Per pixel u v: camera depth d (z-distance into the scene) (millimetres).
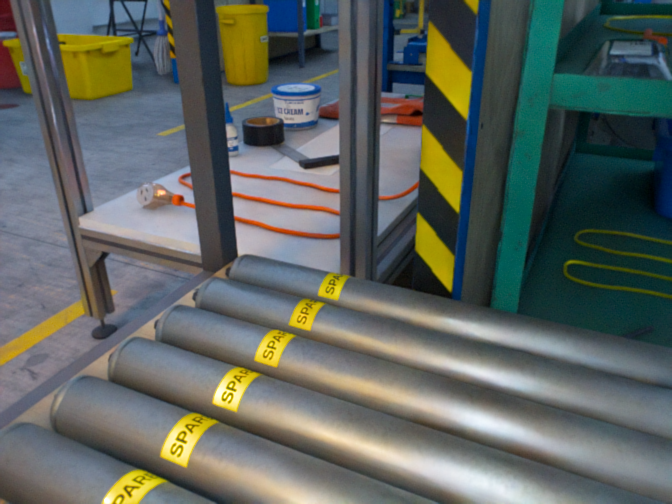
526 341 499
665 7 1384
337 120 1589
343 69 673
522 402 418
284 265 608
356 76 682
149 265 1384
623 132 1672
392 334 497
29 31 867
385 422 400
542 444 393
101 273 1071
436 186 627
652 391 426
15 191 1846
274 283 597
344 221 758
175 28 623
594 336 489
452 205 627
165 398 456
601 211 1231
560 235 1126
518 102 567
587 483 353
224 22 3221
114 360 478
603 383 435
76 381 444
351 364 459
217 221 711
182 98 657
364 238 755
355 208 757
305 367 466
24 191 1845
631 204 1264
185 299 666
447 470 368
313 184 1112
